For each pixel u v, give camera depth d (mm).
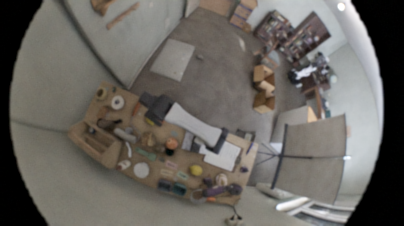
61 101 458
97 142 585
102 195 323
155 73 1667
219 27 2324
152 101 373
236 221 456
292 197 953
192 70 1823
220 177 703
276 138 1684
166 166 706
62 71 389
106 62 833
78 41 428
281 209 659
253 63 2159
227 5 2926
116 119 706
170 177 690
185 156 750
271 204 792
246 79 2026
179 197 717
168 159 721
